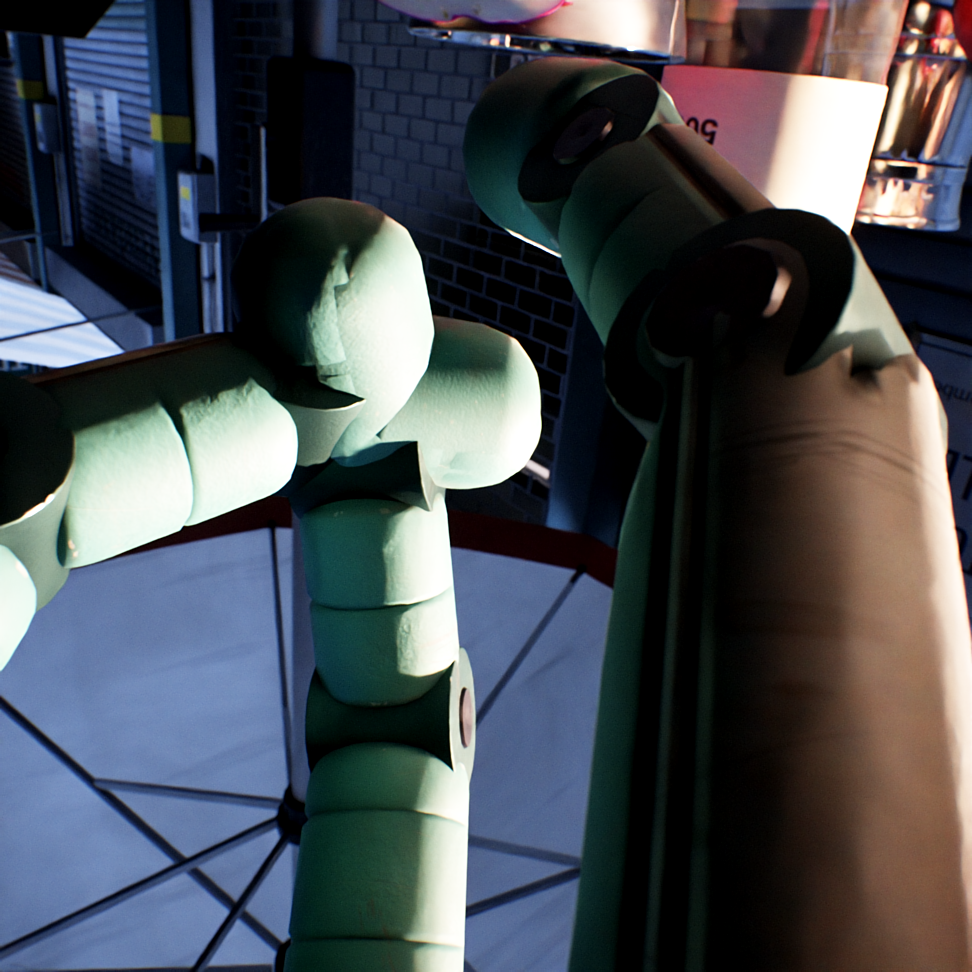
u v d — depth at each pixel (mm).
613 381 59
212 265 4220
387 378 93
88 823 1510
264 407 87
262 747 1728
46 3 2137
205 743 1698
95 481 76
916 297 1640
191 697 1770
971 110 428
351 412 92
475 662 1937
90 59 5295
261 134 837
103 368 82
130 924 1386
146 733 1682
